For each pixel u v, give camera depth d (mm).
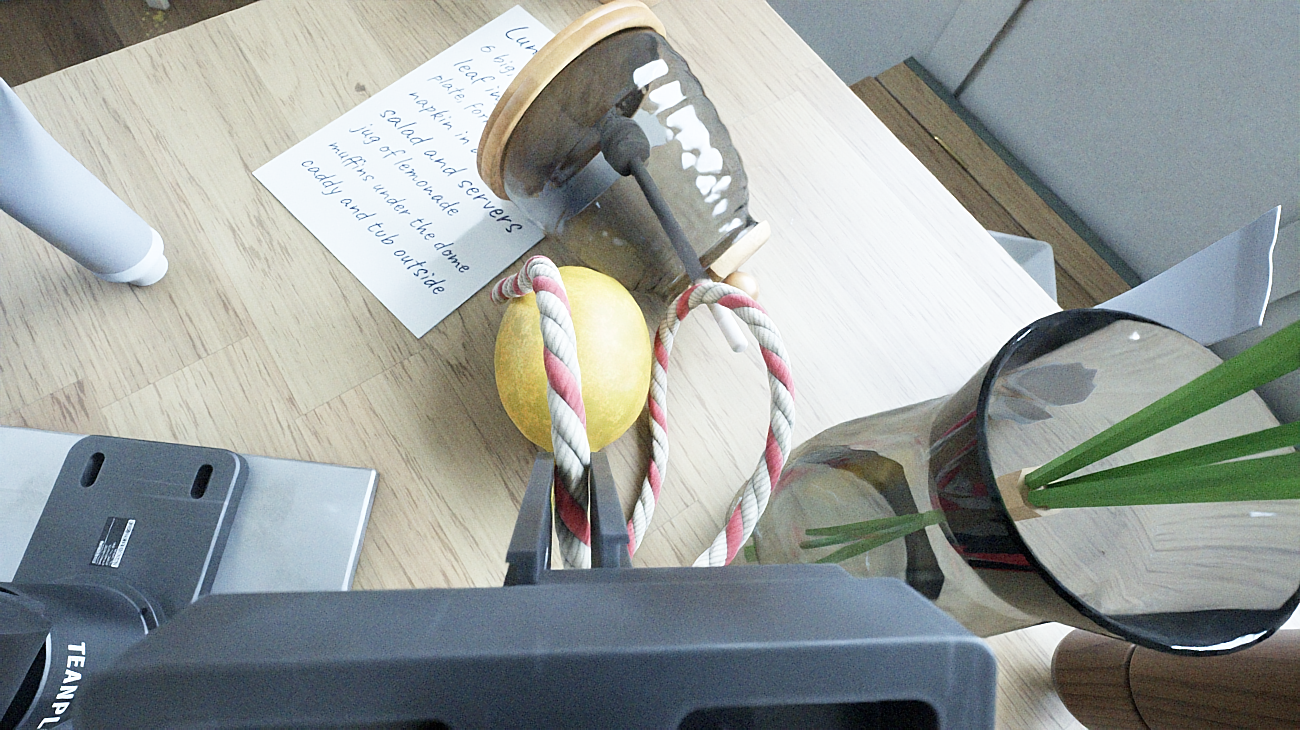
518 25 419
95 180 278
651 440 318
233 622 72
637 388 279
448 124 384
